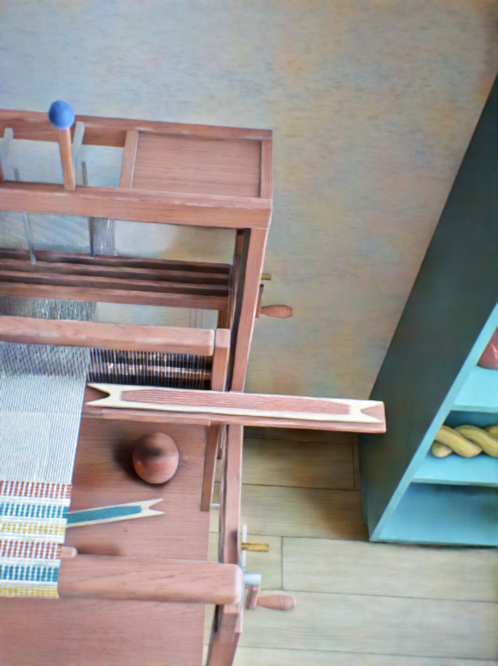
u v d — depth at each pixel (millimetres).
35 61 1288
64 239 1511
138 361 1365
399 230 1573
